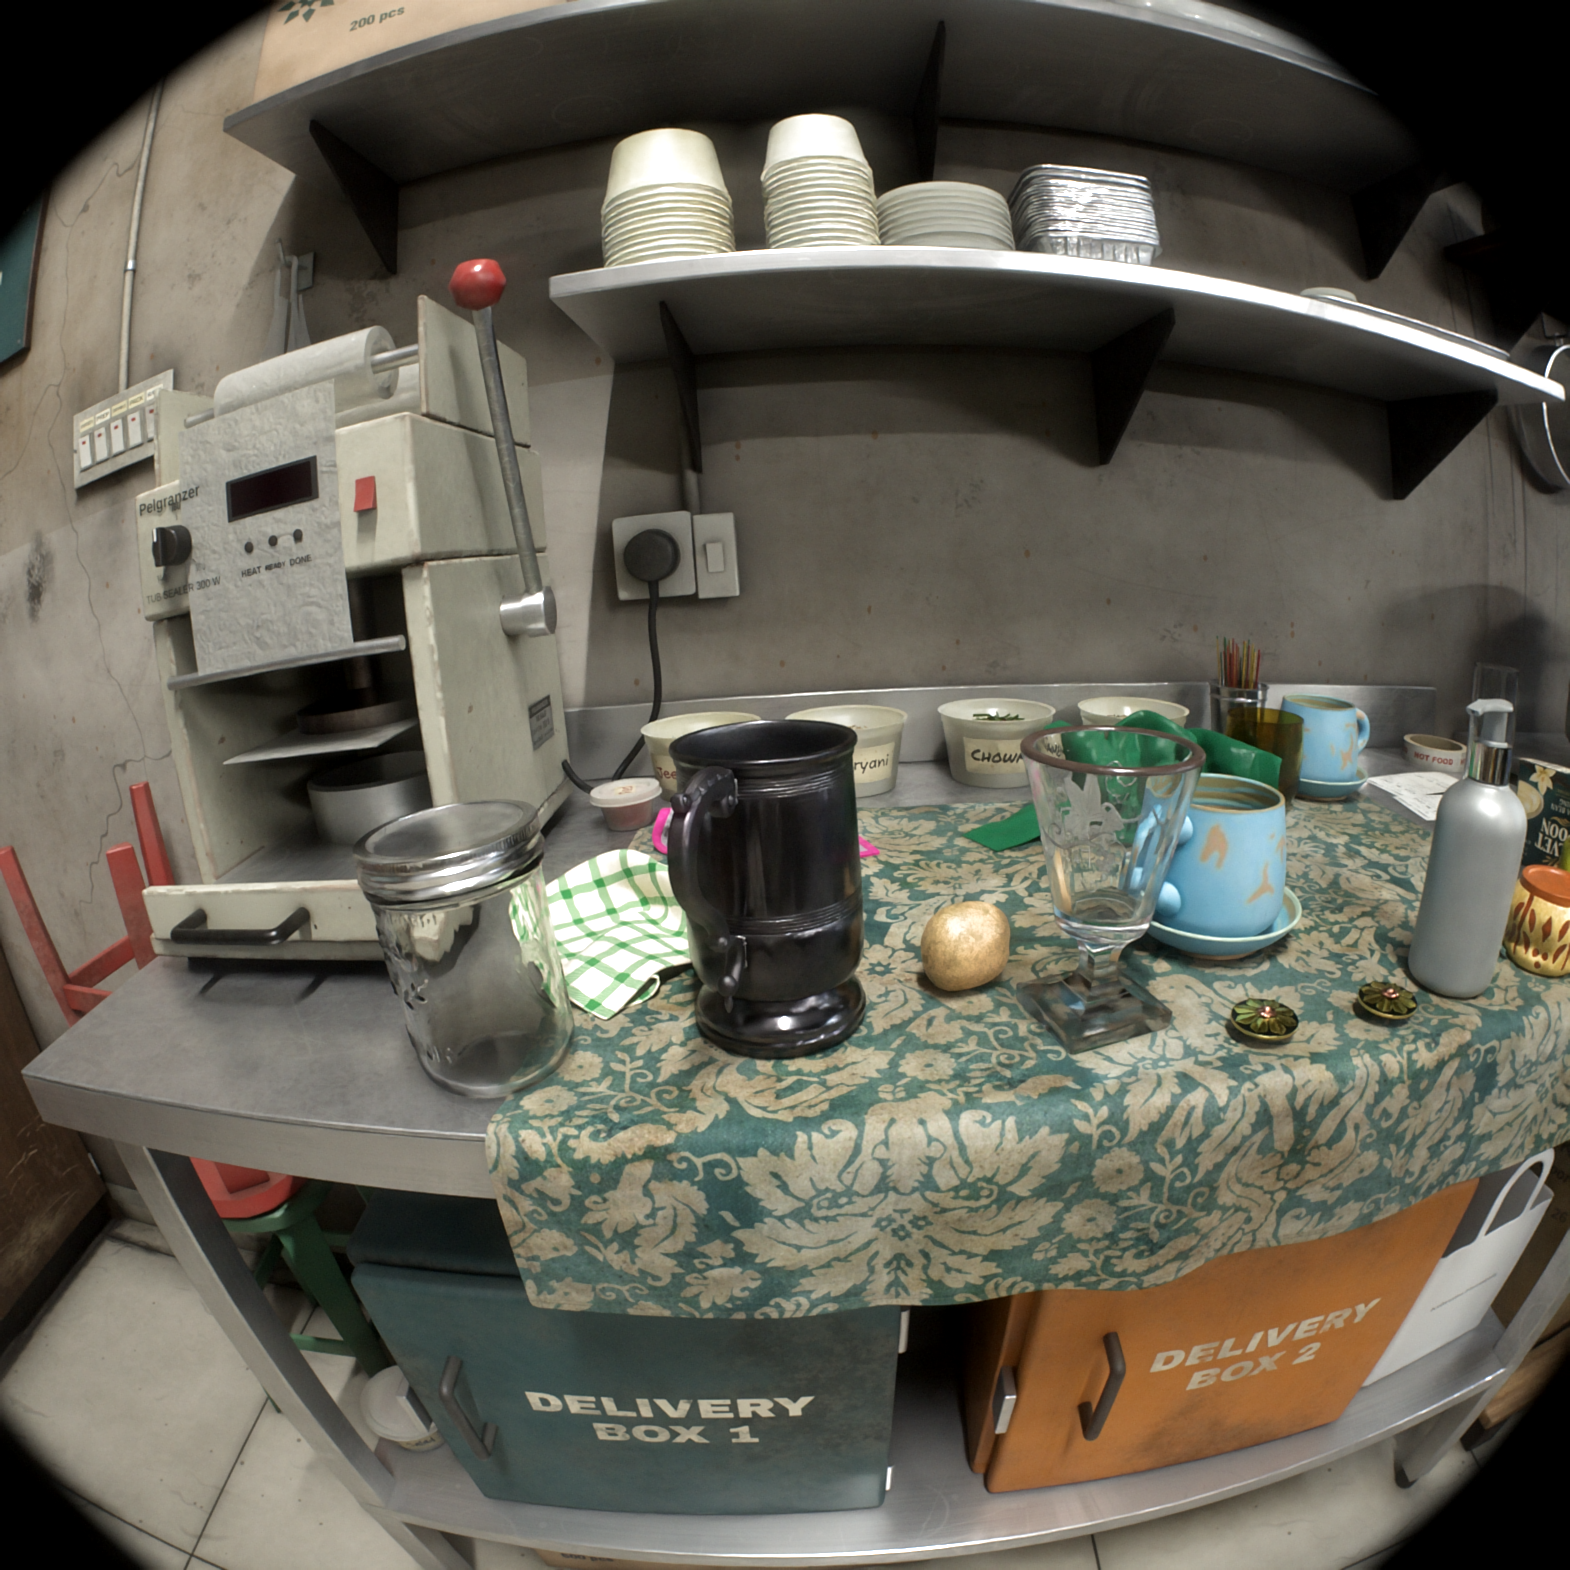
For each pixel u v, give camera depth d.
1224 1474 0.548
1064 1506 0.566
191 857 1.001
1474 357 0.489
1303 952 0.438
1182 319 0.592
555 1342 0.505
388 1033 0.439
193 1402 0.897
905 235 0.597
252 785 0.631
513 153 0.705
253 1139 0.366
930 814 0.737
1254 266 0.707
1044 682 0.890
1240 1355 0.509
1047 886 0.571
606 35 0.487
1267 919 0.431
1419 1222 0.456
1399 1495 0.601
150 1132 0.374
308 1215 0.838
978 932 0.427
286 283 0.752
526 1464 0.573
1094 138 0.671
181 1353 0.990
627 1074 0.397
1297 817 0.660
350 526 0.478
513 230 0.741
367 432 0.458
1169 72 0.495
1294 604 0.841
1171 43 0.440
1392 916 0.462
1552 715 0.849
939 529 0.843
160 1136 0.374
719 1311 0.375
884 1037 0.413
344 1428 0.560
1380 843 0.584
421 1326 0.506
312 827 0.683
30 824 1.000
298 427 0.454
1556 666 0.825
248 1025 0.445
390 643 0.501
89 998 0.712
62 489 0.829
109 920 1.045
